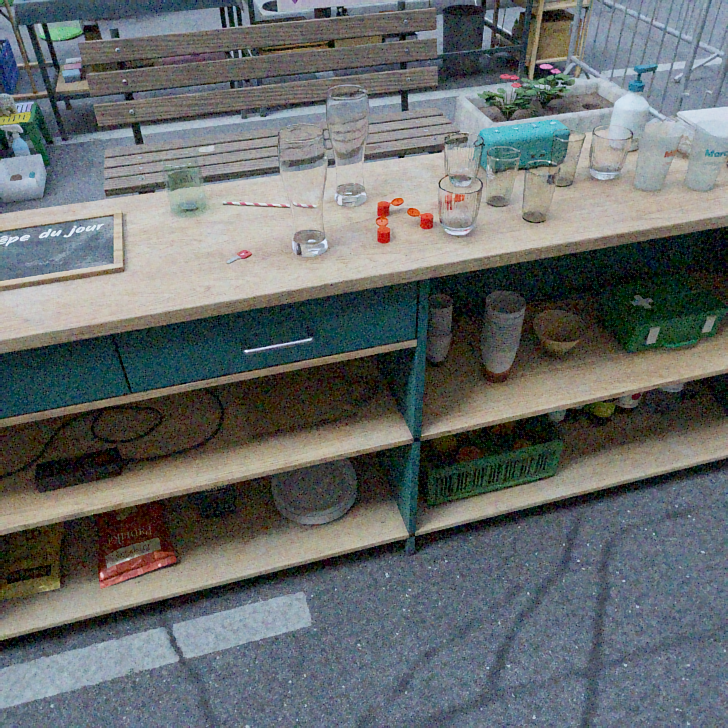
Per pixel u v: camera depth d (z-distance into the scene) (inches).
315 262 47.37
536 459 70.39
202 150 107.94
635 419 79.87
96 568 66.16
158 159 105.72
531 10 166.35
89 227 51.25
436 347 64.03
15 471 56.86
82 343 44.15
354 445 58.62
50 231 50.92
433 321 62.39
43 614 62.60
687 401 81.97
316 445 58.71
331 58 111.23
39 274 46.44
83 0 139.32
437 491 69.29
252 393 62.76
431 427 60.05
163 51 104.57
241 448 58.63
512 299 60.88
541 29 171.65
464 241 49.09
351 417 61.20
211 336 46.55
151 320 43.58
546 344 65.18
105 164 104.71
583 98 126.10
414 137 110.53
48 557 65.63
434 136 108.72
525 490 72.28
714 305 66.94
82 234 50.47
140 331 44.76
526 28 168.85
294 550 67.24
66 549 67.89
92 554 67.38
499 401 62.37
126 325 43.32
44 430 60.78
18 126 137.63
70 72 155.49
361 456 76.40
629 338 66.24
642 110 57.65
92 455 56.48
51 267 47.08
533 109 122.08
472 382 64.40
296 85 111.69
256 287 45.18
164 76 106.13
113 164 104.64
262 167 102.75
